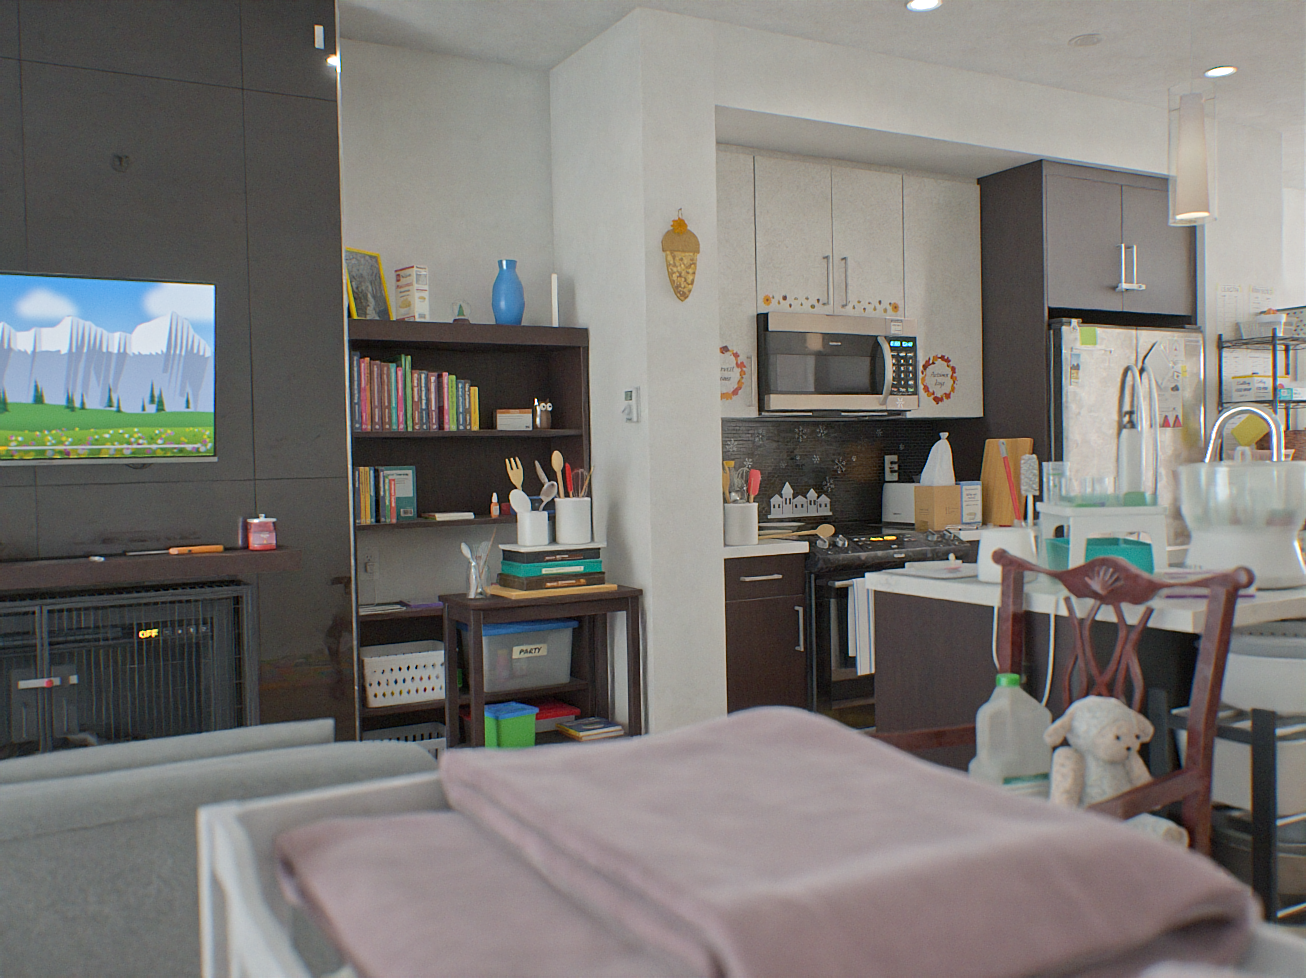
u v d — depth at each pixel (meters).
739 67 4.067
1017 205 4.990
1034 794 2.278
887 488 5.176
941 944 0.861
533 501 4.234
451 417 4.037
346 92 4.111
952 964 0.853
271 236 3.624
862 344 4.753
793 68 4.181
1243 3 3.956
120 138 3.410
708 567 4.032
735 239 4.533
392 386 3.934
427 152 4.259
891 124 4.409
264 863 1.248
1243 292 5.476
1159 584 2.280
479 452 4.363
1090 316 5.297
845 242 4.800
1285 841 2.616
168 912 1.852
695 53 3.978
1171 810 2.504
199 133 3.517
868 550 4.420
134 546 3.443
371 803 1.304
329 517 3.725
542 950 0.916
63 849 1.777
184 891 1.863
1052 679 2.576
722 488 4.327
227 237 3.560
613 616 4.173
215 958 1.213
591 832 1.043
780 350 4.552
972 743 2.541
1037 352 4.921
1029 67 4.571
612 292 4.099
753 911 0.842
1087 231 5.006
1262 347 5.554
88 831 1.794
